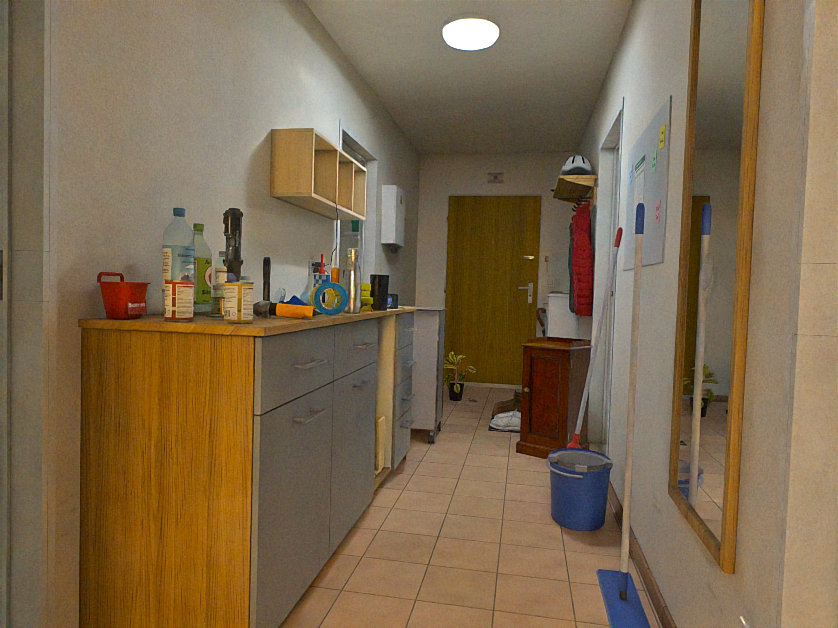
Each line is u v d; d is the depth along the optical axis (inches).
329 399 77.35
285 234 110.50
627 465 73.92
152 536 59.56
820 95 38.10
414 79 156.62
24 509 56.31
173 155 74.87
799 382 38.88
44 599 56.66
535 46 133.27
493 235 236.83
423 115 188.83
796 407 38.97
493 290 237.55
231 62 88.36
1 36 55.07
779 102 43.57
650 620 71.34
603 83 152.61
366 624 68.65
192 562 58.80
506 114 185.06
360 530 95.14
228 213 73.63
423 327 149.59
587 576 81.97
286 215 110.63
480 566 83.99
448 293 241.06
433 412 149.92
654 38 89.88
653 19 91.19
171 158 74.47
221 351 57.44
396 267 206.37
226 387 57.47
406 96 170.67
